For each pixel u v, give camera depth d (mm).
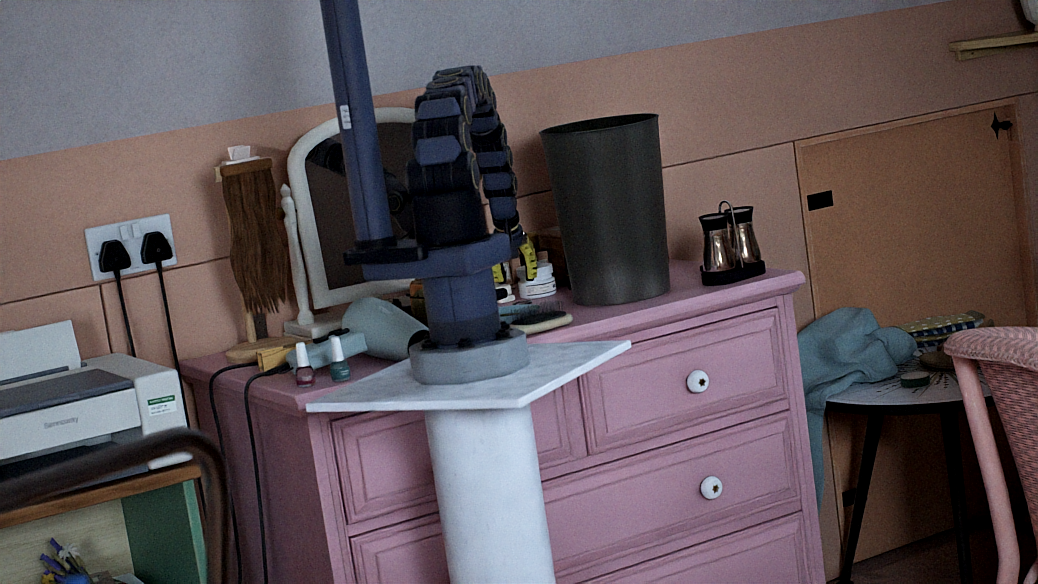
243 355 3141
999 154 4239
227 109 3266
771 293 3236
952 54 4112
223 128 3289
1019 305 4296
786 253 3914
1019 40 4037
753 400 3234
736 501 3219
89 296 3186
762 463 3242
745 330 3212
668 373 3134
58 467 1434
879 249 4078
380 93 3432
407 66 3404
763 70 3859
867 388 3644
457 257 2582
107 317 3206
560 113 3625
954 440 3575
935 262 4160
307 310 3272
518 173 3587
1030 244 4259
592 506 3075
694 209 3792
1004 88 4195
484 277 2628
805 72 3913
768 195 3882
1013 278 4282
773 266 3899
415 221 2629
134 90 3113
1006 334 3108
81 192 3169
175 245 3257
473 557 2650
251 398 2990
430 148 2620
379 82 3404
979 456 3049
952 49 4096
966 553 3544
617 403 3087
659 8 3619
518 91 3577
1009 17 4191
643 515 3126
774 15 3826
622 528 3106
